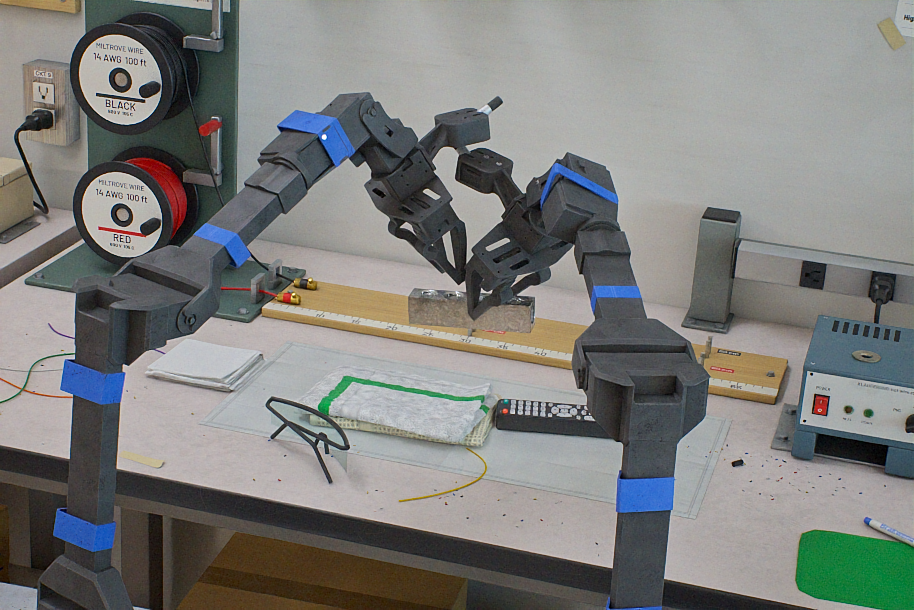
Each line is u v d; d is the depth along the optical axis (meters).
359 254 2.512
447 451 1.916
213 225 1.586
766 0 2.218
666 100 2.301
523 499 1.821
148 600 2.704
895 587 1.692
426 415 1.936
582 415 1.977
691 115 2.298
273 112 2.475
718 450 1.961
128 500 1.917
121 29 2.216
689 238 2.356
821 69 2.227
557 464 1.902
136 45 2.217
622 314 1.496
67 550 1.556
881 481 1.914
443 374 2.116
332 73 2.428
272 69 2.453
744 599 1.663
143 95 2.194
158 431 1.920
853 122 2.238
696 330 2.308
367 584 2.436
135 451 1.871
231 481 1.819
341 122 1.651
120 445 1.882
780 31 2.226
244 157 2.513
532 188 1.714
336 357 2.145
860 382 1.896
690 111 2.296
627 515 1.408
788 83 2.246
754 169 2.297
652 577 1.429
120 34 2.219
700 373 1.398
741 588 1.674
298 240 2.533
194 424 1.943
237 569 2.452
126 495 1.838
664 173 2.335
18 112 2.599
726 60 2.259
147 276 1.564
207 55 2.293
